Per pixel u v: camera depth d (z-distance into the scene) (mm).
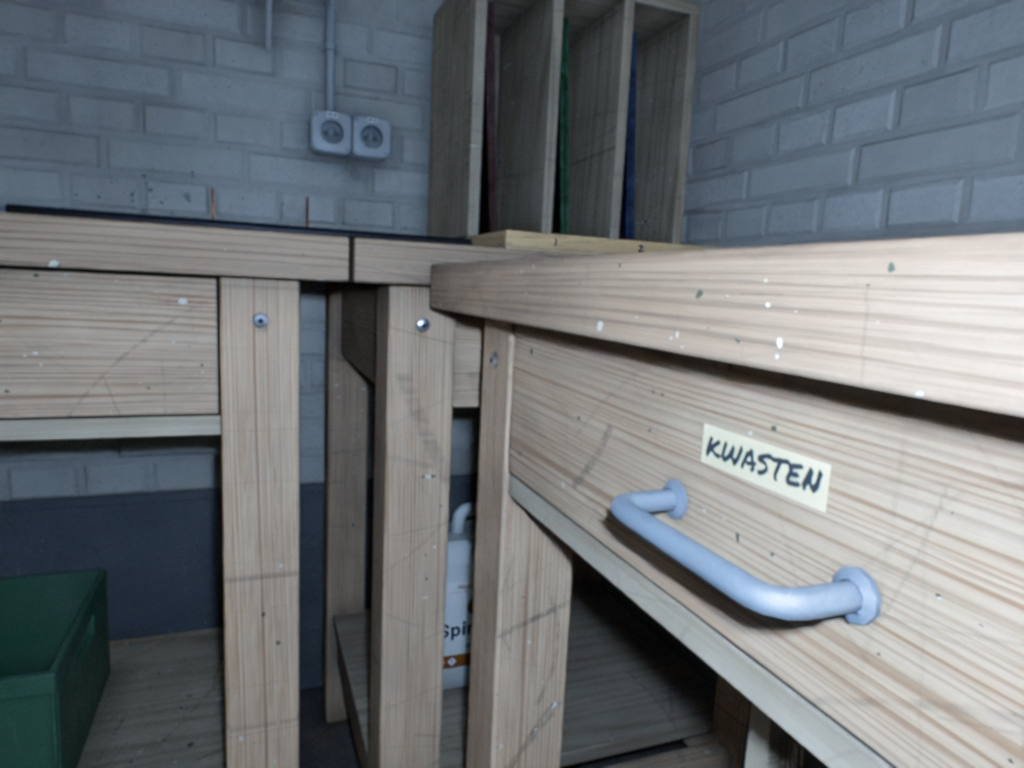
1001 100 755
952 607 205
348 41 1251
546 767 624
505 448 561
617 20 1146
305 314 1297
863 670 236
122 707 976
